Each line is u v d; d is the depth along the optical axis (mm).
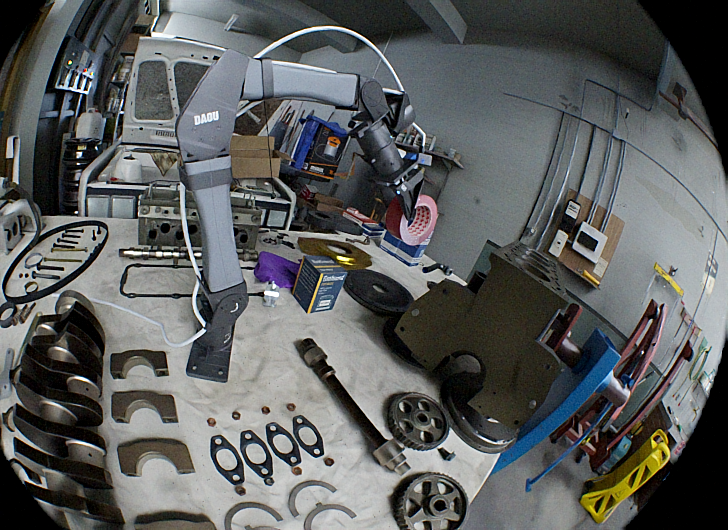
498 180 1983
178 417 242
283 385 380
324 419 343
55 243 333
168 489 139
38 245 287
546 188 1627
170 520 94
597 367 253
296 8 2377
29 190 568
